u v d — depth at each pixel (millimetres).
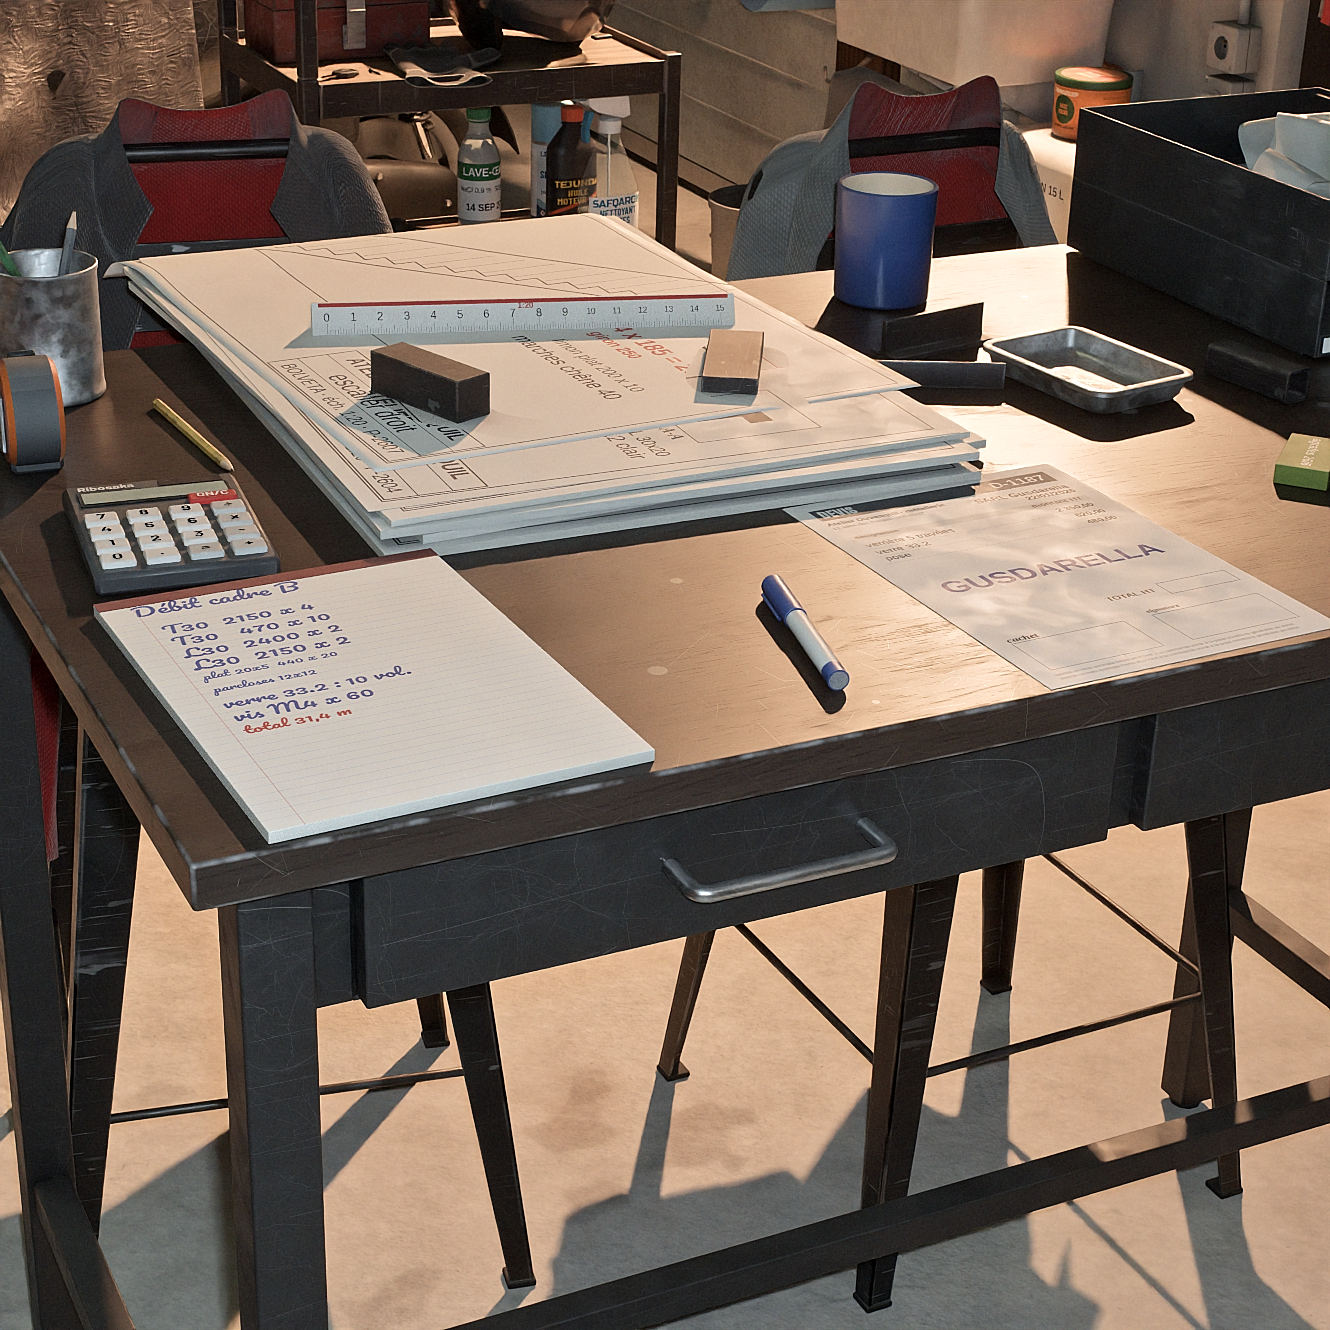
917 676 1400
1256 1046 2781
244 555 1495
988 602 1496
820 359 1838
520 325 1883
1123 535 1599
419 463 1619
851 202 2001
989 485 1674
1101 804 1475
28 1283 2360
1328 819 3270
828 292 2073
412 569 1501
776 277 2109
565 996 2836
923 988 2271
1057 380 1819
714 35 5883
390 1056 2718
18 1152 2077
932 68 4387
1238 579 1538
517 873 1309
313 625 1423
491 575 1513
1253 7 4212
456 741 1296
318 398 1730
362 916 1280
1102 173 2143
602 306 1894
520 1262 2365
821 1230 2034
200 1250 2411
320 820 1216
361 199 2310
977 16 4260
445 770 1267
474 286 1983
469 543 1544
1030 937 2980
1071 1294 2387
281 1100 1300
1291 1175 2567
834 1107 2654
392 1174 2528
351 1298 2353
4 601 1853
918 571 1536
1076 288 2103
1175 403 1839
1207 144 2230
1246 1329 2348
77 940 2145
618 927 1353
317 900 1279
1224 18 4285
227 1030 1305
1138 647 1442
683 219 5895
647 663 1406
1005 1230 2473
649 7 6172
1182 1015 2627
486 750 1288
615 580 1512
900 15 4447
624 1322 1953
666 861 1349
